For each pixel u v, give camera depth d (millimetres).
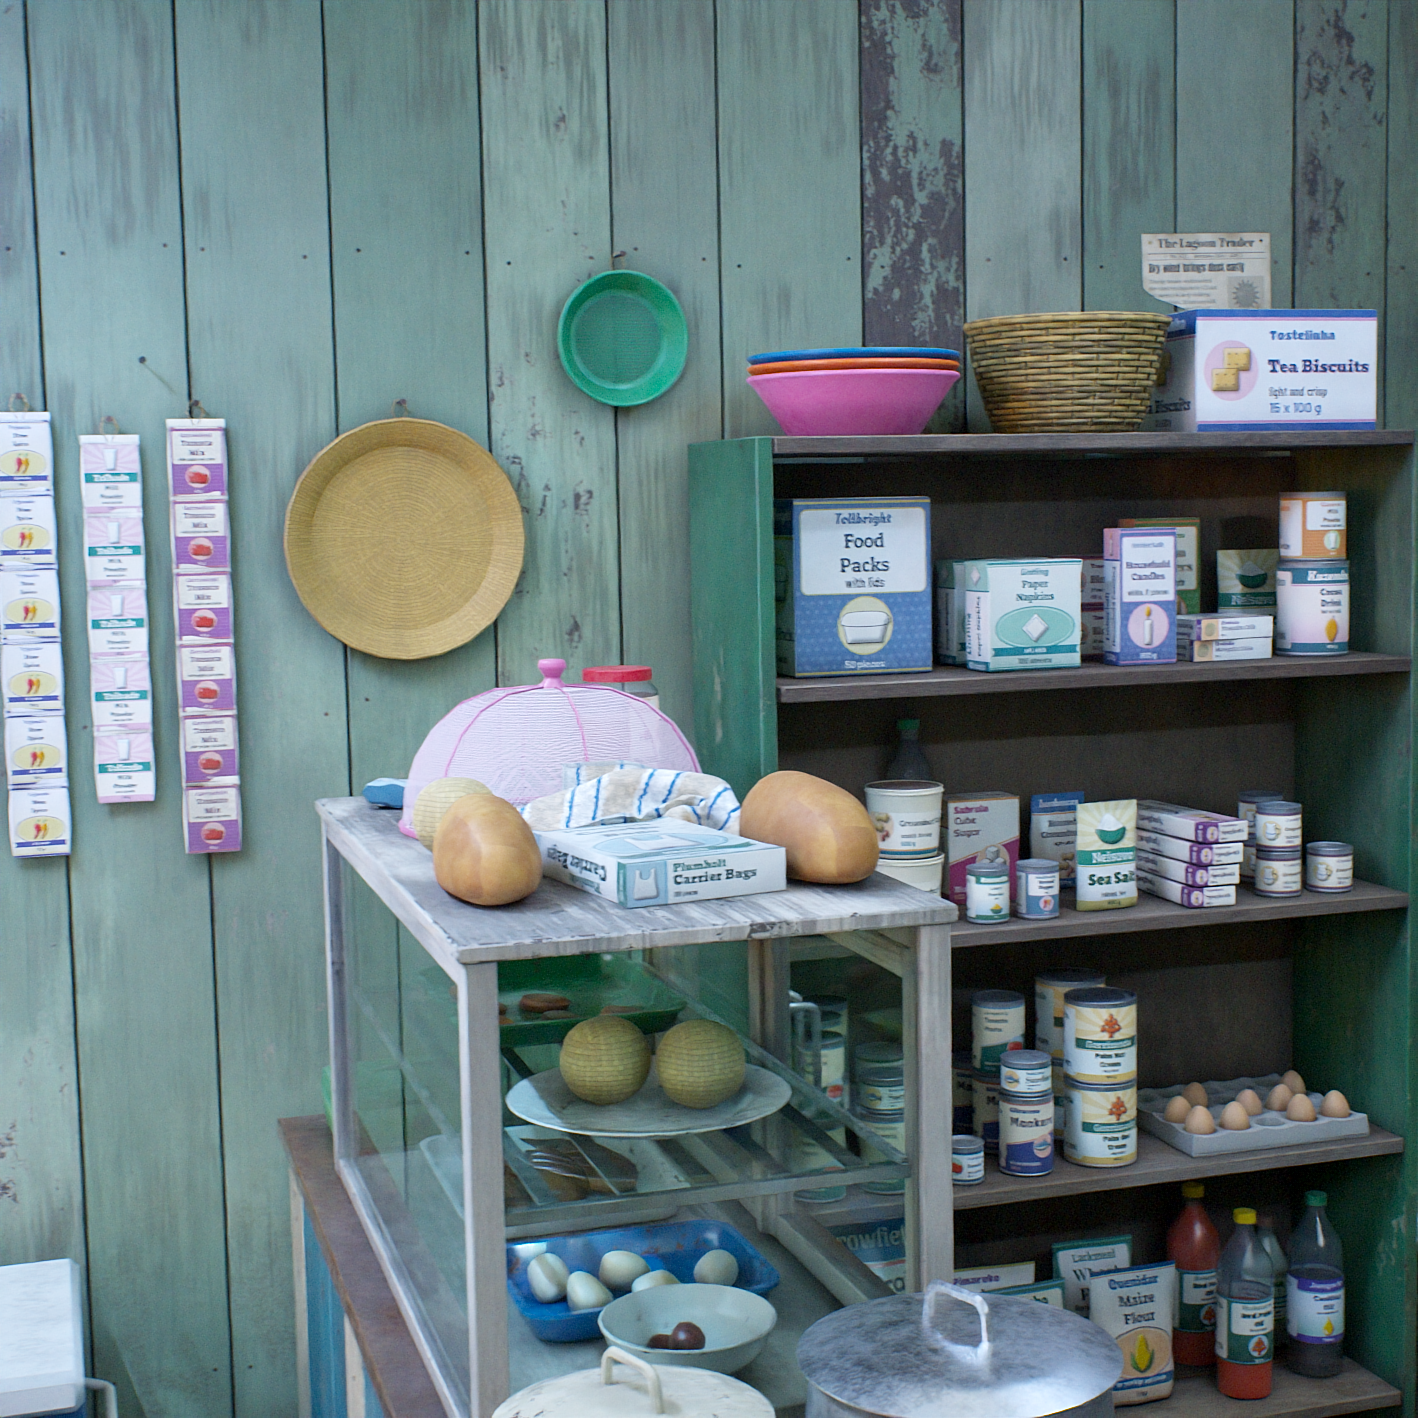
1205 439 2876
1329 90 3264
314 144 2815
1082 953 3221
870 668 2858
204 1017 2870
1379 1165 3142
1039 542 3142
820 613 2827
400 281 2863
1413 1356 3112
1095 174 3159
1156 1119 3096
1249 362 2950
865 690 2757
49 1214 2829
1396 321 3337
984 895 2868
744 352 3019
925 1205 1862
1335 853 3034
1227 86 3213
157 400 2784
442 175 2868
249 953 2880
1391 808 3072
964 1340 1631
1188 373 2954
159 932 2843
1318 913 2994
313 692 2876
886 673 2867
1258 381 2956
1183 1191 3214
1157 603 2944
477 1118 1732
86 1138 2837
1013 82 3108
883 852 2852
